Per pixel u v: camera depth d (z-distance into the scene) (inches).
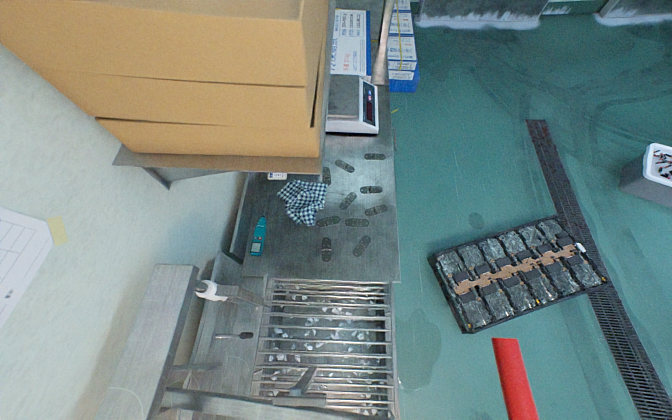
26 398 15.93
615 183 86.55
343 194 45.90
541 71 108.85
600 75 107.79
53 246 16.37
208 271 34.86
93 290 18.94
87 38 12.64
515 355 13.10
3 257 14.26
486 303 64.78
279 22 11.42
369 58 56.04
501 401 61.07
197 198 31.43
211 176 34.58
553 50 114.30
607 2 121.32
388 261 41.05
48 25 12.31
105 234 19.55
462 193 83.99
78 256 17.79
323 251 41.44
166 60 13.30
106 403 17.01
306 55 13.23
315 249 41.64
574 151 91.84
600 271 74.74
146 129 17.85
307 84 14.28
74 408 18.56
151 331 18.65
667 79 106.46
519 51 114.03
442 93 102.84
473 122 96.80
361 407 33.07
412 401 60.57
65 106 16.76
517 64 110.57
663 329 68.69
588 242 78.29
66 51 13.32
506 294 66.28
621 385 63.37
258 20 11.39
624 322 70.03
